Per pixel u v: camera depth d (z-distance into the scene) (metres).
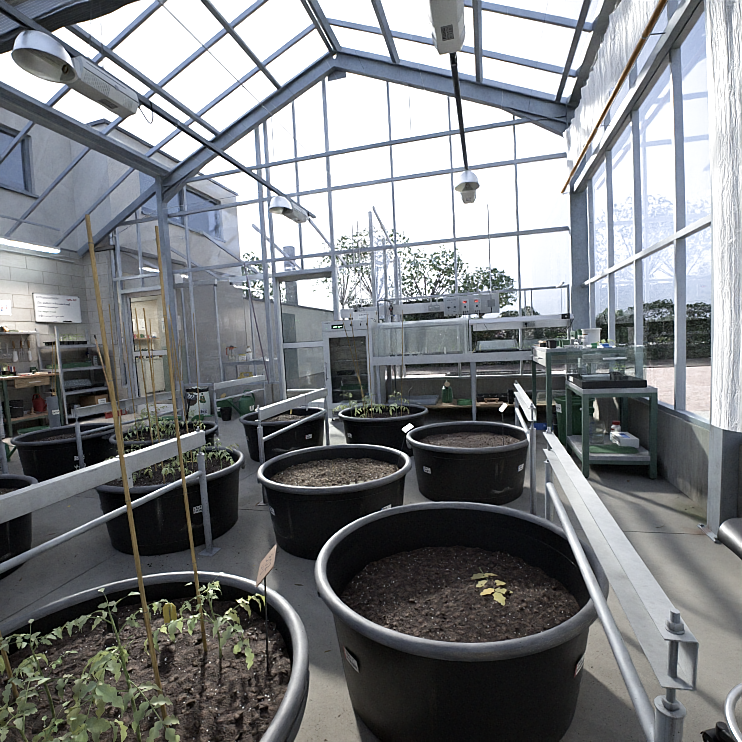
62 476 1.378
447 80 5.298
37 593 1.771
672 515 2.218
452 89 5.293
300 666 0.820
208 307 9.558
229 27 4.624
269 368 6.418
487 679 0.885
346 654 1.078
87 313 7.221
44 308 6.469
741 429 1.624
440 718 0.920
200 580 1.179
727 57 1.551
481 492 2.460
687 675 0.529
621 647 0.754
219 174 6.231
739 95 1.521
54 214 6.856
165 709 0.735
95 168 7.037
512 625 1.136
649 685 1.152
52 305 6.597
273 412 2.833
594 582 0.964
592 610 0.941
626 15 2.775
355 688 1.086
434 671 0.899
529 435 2.254
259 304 11.751
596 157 3.979
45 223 6.706
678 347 2.579
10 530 1.924
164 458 1.804
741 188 1.554
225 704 0.813
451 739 0.925
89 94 2.479
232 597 1.152
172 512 2.069
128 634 1.025
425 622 1.184
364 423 3.548
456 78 2.848
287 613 0.995
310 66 5.695
